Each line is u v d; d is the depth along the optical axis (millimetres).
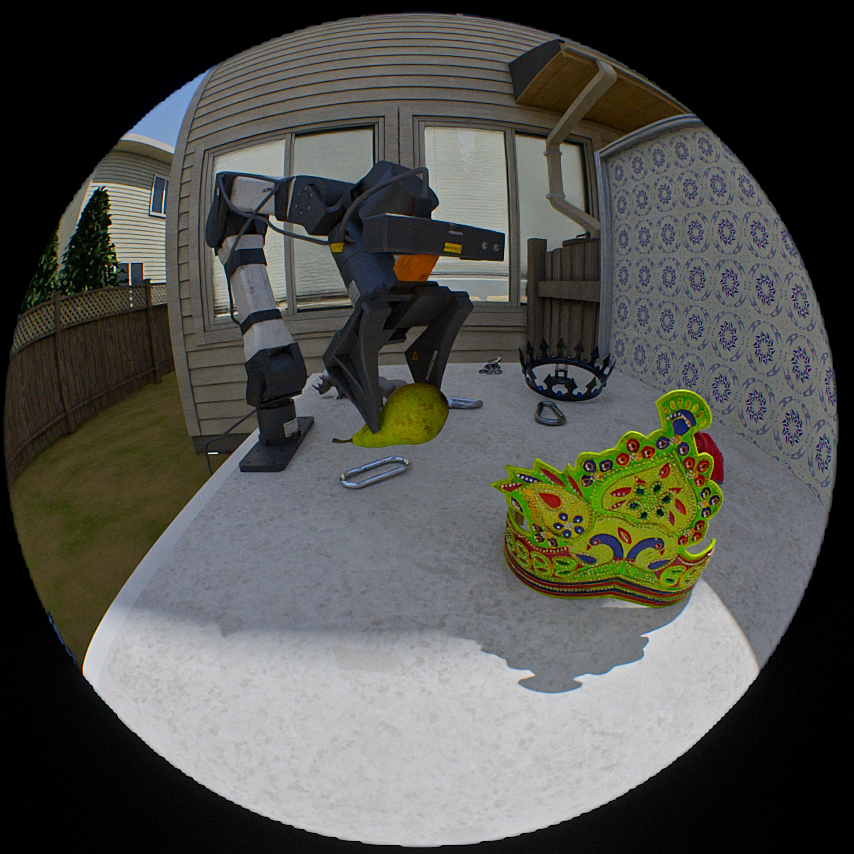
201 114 1380
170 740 114
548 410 689
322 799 109
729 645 166
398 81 1481
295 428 552
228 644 214
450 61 1415
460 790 121
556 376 899
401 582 289
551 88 1271
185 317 1938
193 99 1271
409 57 1392
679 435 187
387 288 286
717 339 589
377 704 182
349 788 121
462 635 235
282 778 120
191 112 1339
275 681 191
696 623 202
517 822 87
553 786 112
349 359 327
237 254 458
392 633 238
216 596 259
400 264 287
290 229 1827
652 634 207
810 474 320
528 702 177
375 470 478
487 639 230
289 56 1270
